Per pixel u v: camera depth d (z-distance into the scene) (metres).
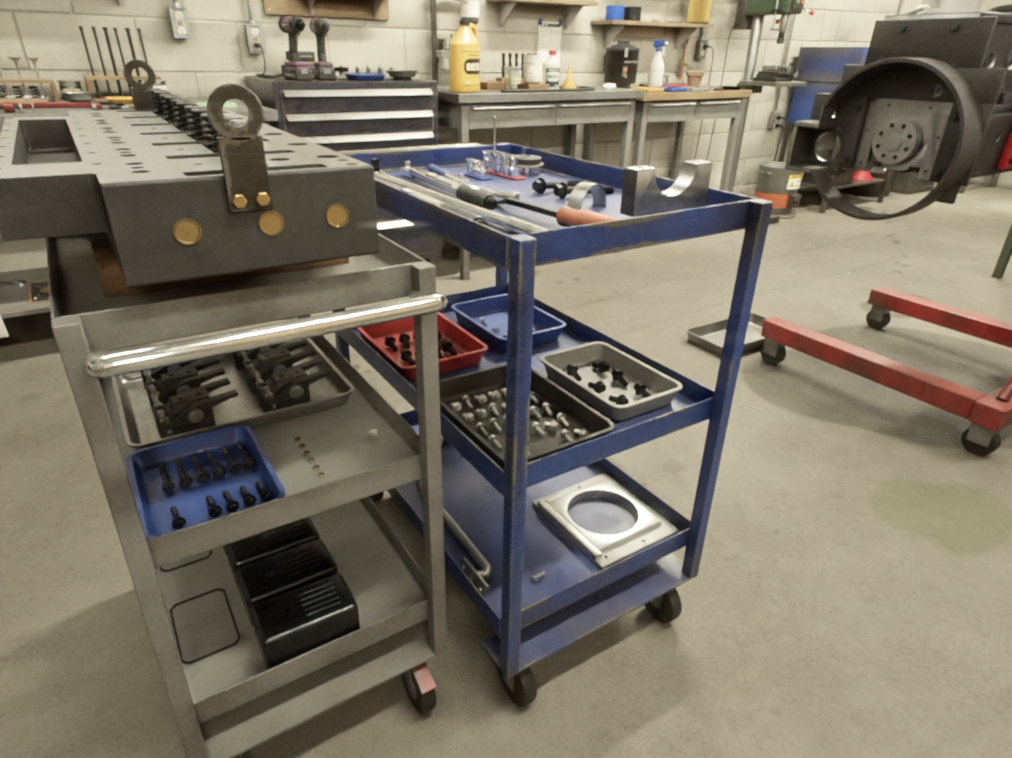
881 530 1.682
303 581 1.100
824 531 1.673
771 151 5.201
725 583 1.502
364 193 0.762
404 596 1.183
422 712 1.165
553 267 3.650
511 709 1.206
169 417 1.071
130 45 2.695
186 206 0.668
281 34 3.037
